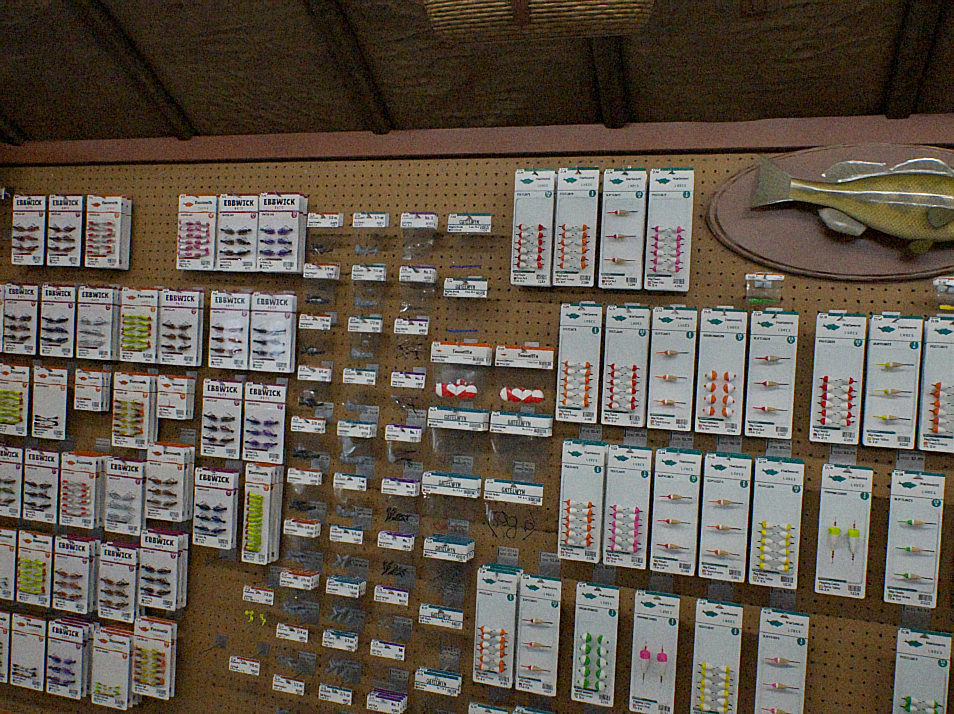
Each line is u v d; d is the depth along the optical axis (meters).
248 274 2.152
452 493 1.866
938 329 1.592
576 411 1.812
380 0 1.700
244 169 2.170
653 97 1.782
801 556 1.714
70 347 2.244
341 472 2.046
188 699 2.156
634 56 1.697
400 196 2.029
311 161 2.138
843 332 1.646
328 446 2.060
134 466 2.138
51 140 2.371
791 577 1.657
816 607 1.702
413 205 2.017
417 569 1.974
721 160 1.798
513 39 1.201
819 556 1.639
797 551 1.652
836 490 1.626
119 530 2.155
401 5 1.699
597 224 1.876
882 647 1.661
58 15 1.906
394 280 2.024
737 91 1.715
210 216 2.122
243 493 2.129
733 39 1.605
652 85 1.754
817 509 1.709
